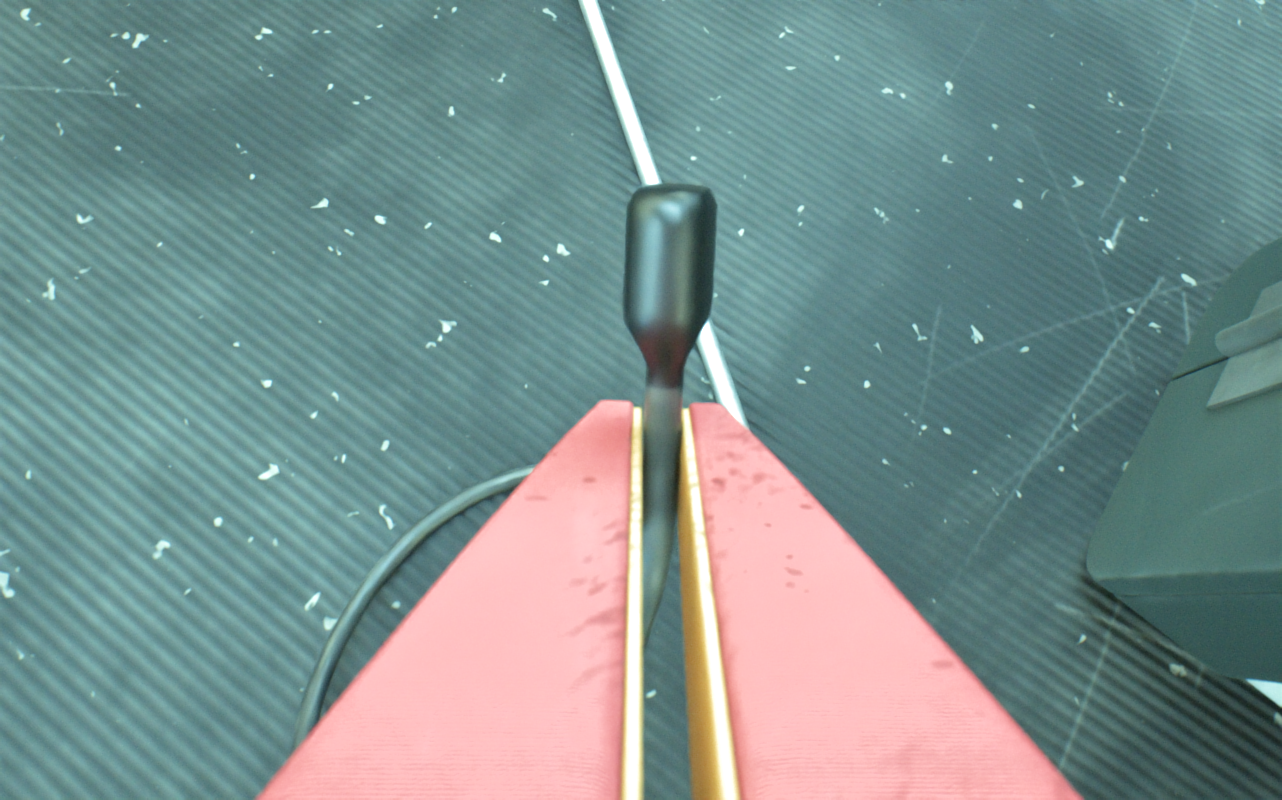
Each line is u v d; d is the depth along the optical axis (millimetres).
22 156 273
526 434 247
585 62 302
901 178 292
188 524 231
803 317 268
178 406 244
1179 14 331
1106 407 263
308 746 61
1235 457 205
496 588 78
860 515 244
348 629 215
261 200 272
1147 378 268
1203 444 222
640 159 279
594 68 302
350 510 236
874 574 83
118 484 234
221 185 273
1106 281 281
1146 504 229
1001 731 65
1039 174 296
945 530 244
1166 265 285
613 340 261
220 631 221
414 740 61
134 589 224
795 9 319
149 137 278
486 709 64
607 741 63
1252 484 191
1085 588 240
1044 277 280
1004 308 274
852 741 63
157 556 228
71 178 271
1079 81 314
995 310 274
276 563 229
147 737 211
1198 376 251
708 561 86
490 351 257
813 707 66
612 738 63
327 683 206
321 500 236
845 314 270
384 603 227
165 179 273
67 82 285
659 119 295
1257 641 192
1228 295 270
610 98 297
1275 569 166
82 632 219
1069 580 241
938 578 239
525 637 72
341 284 262
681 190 109
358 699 65
